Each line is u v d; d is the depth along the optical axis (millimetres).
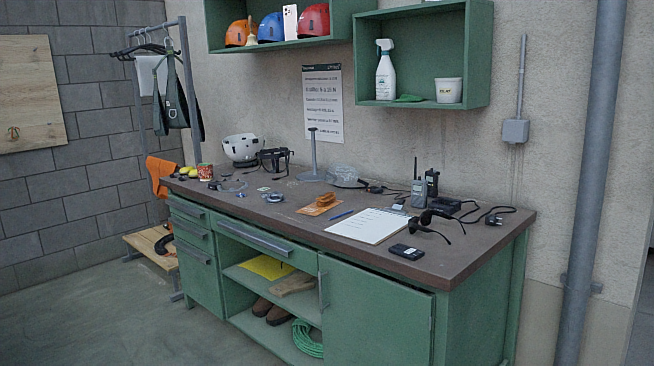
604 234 1402
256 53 2552
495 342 1619
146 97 3263
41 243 2880
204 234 2033
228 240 2074
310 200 1787
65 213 2967
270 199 1781
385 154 2014
